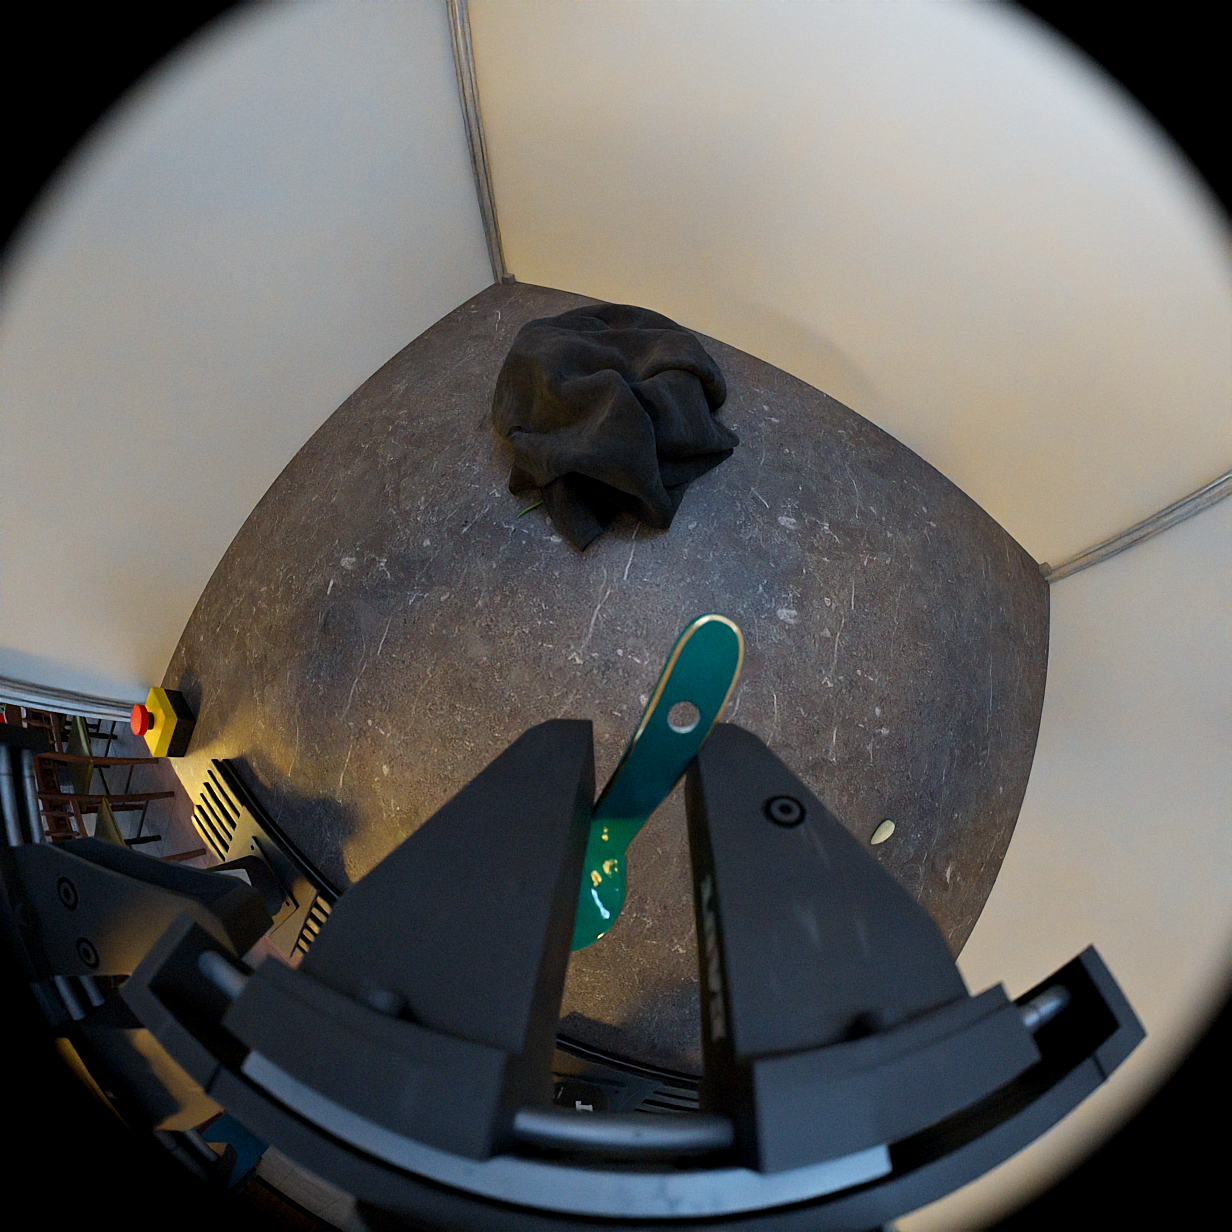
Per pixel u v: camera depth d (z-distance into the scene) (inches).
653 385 11.67
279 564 13.77
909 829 11.60
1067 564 13.96
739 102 6.06
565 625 13.61
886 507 16.04
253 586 13.37
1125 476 7.77
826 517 15.56
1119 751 7.09
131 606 8.62
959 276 8.16
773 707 13.05
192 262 4.49
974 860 10.93
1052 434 10.17
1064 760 10.23
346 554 14.06
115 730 35.13
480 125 9.20
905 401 15.32
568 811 2.41
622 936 10.36
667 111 7.40
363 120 5.24
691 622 3.14
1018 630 14.54
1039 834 9.55
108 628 7.38
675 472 14.76
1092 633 11.11
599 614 13.79
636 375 12.62
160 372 6.10
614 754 12.38
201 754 10.65
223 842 8.81
